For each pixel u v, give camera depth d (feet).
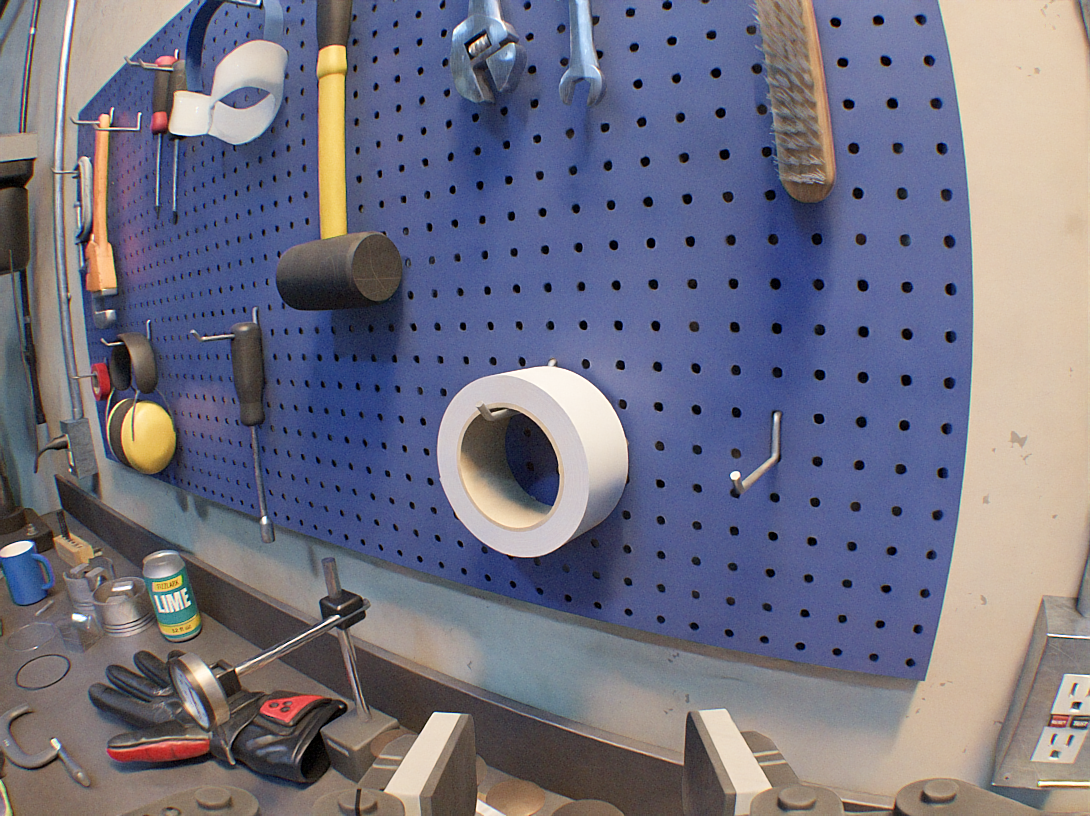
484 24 1.259
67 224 3.422
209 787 0.223
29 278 4.302
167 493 3.063
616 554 1.480
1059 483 0.965
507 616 1.832
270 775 1.809
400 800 0.245
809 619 1.247
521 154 1.378
